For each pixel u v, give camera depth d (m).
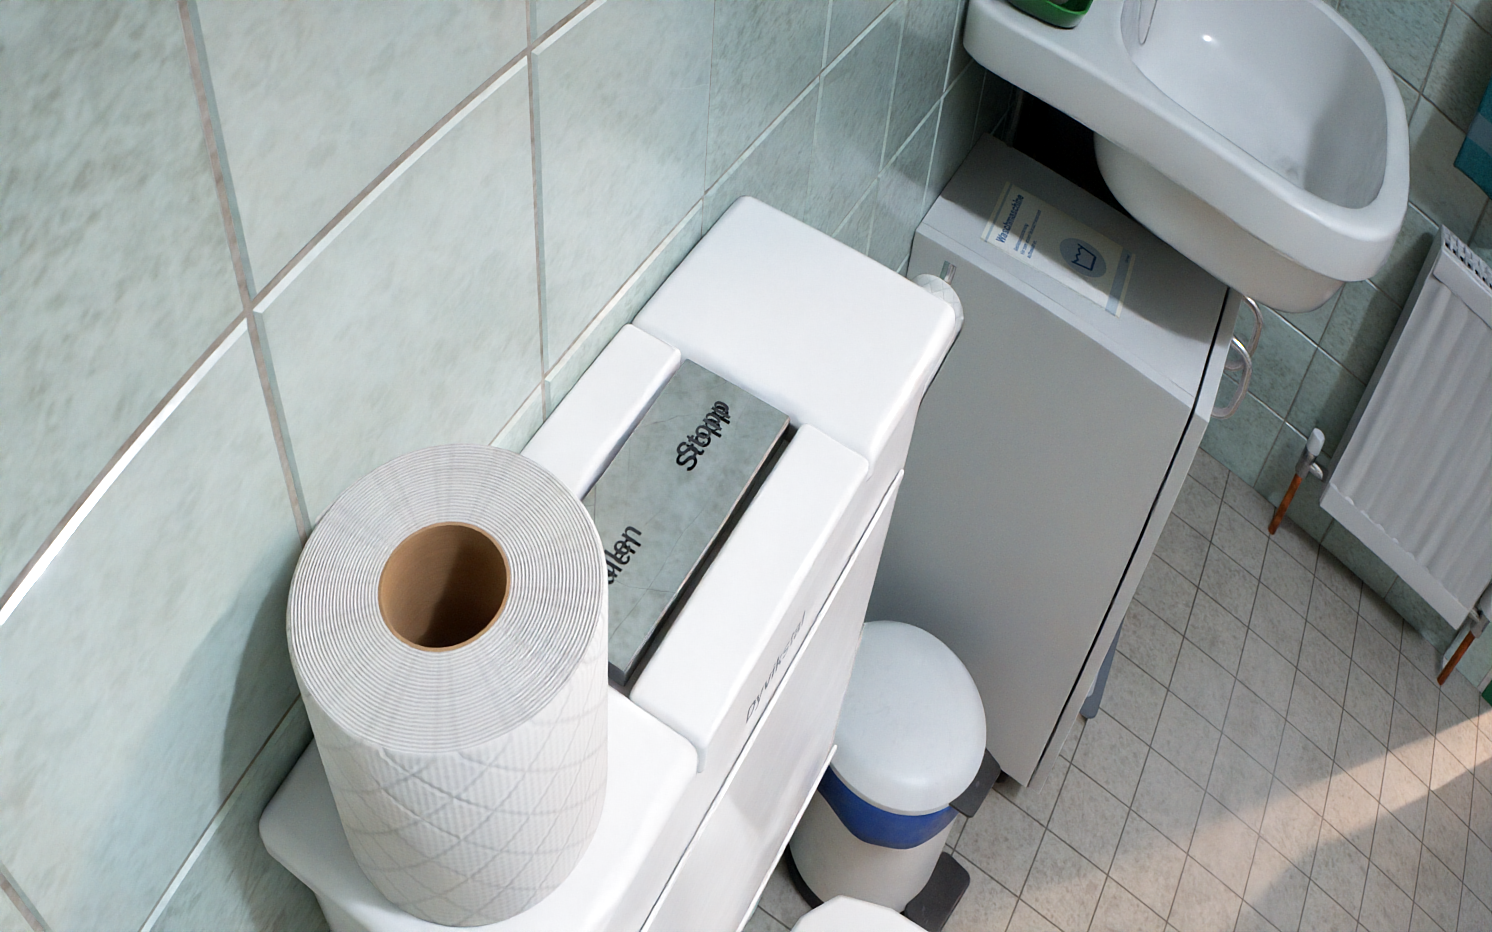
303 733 0.462
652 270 0.551
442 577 0.397
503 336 0.459
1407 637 1.604
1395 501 1.411
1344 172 0.916
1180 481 0.962
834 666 0.709
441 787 0.359
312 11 0.274
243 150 0.282
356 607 0.366
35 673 0.306
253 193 0.295
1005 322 0.974
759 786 0.646
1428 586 1.449
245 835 0.454
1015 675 1.291
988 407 1.058
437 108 0.347
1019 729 1.348
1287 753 1.510
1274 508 1.685
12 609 0.286
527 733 0.352
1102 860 1.443
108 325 0.271
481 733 0.349
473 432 0.475
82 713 0.333
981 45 0.799
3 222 0.221
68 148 0.227
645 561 0.495
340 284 0.352
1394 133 0.789
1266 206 0.725
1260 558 1.642
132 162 0.248
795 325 0.551
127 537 0.318
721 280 0.562
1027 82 0.795
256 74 0.269
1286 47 0.955
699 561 0.497
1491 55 0.885
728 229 0.578
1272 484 1.661
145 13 0.224
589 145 0.442
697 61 0.481
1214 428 1.676
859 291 0.562
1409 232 1.176
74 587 0.306
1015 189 0.997
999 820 1.462
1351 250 0.714
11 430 0.257
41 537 0.285
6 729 0.304
